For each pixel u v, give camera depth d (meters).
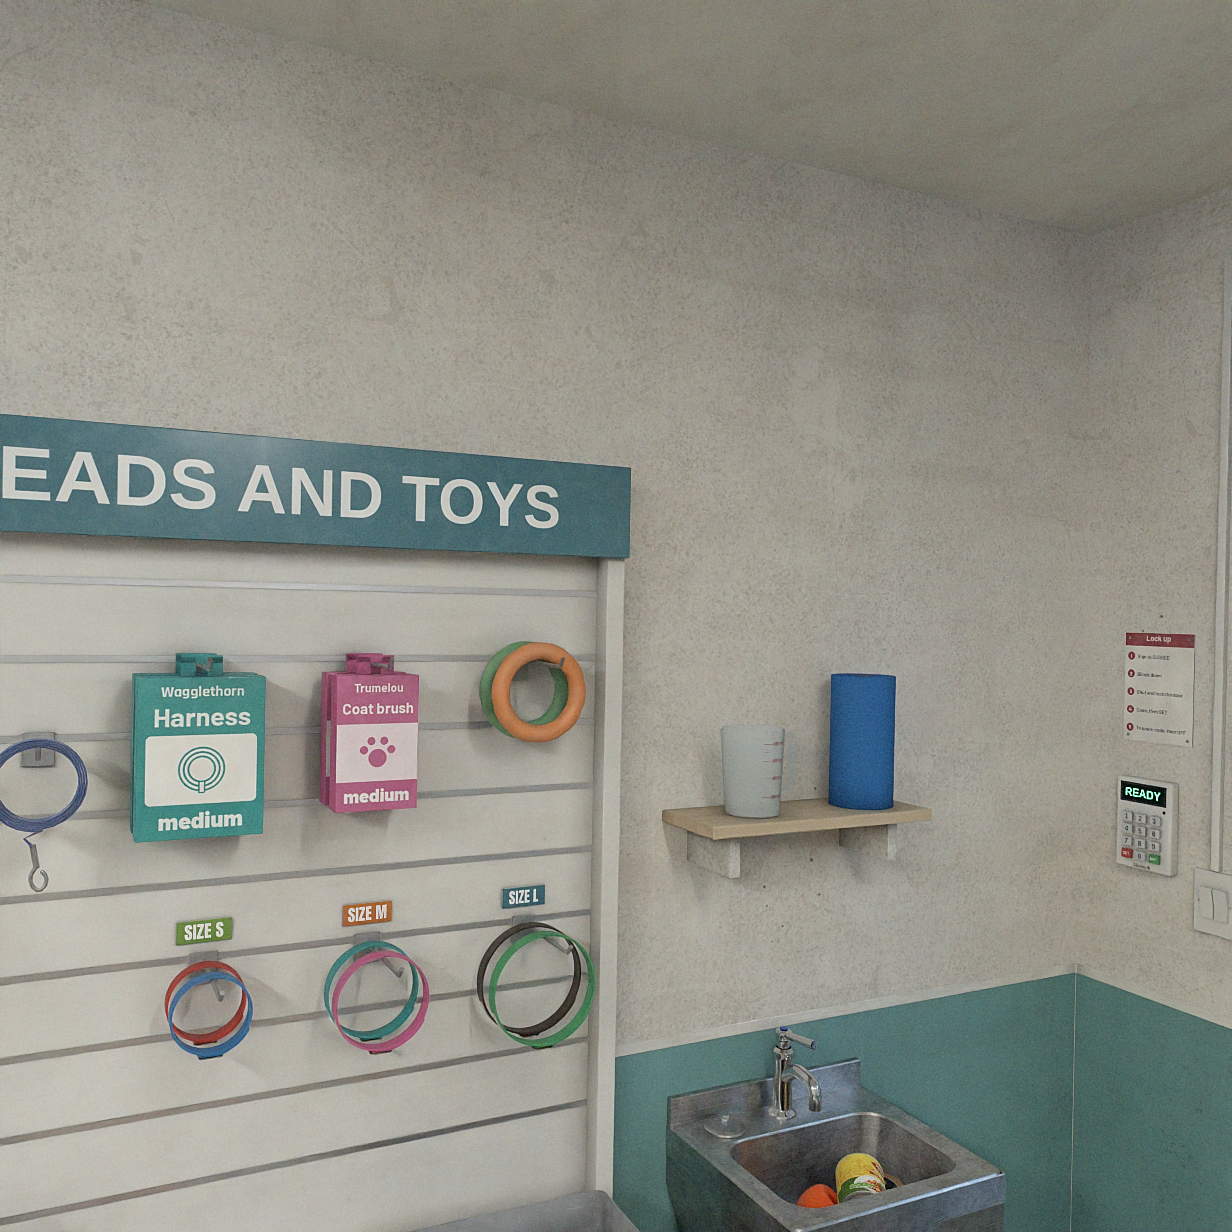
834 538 2.012
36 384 1.430
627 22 1.504
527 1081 1.717
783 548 1.962
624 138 1.807
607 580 1.724
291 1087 1.554
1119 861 2.190
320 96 1.587
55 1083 1.421
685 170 1.860
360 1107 1.599
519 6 1.469
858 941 2.051
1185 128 1.797
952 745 2.148
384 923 1.611
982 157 1.923
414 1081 1.635
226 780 1.399
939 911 2.139
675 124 1.815
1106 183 2.028
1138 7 1.445
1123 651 2.219
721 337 1.897
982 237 2.163
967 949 2.173
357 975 1.594
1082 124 1.788
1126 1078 2.200
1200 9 1.447
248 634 1.519
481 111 1.696
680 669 1.870
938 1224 1.672
